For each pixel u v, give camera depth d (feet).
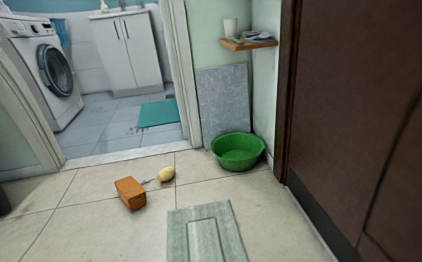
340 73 1.914
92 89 9.285
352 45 1.736
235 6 3.651
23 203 3.864
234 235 2.865
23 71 5.421
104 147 5.249
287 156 3.256
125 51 7.567
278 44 2.953
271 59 3.250
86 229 3.216
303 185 2.923
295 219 2.988
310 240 2.705
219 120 4.433
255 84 4.116
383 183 1.671
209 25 3.728
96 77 9.087
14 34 5.217
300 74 2.558
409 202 1.533
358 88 1.745
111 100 8.263
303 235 2.773
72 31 8.215
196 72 4.020
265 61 3.482
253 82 4.211
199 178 3.912
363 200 1.893
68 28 8.156
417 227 1.544
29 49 5.528
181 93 4.568
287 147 3.191
